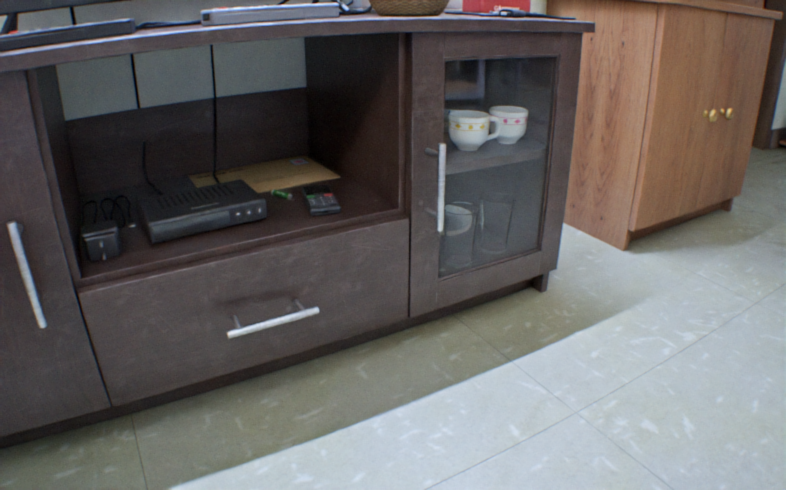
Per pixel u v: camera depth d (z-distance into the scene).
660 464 0.677
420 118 0.792
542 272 1.064
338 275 0.825
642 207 1.235
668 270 1.197
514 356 0.923
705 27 1.124
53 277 0.615
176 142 1.010
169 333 0.721
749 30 1.228
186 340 0.738
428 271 0.911
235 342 0.779
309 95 1.091
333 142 1.033
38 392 0.653
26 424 0.659
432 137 0.815
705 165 1.327
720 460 0.671
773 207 1.581
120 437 0.742
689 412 0.766
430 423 0.780
